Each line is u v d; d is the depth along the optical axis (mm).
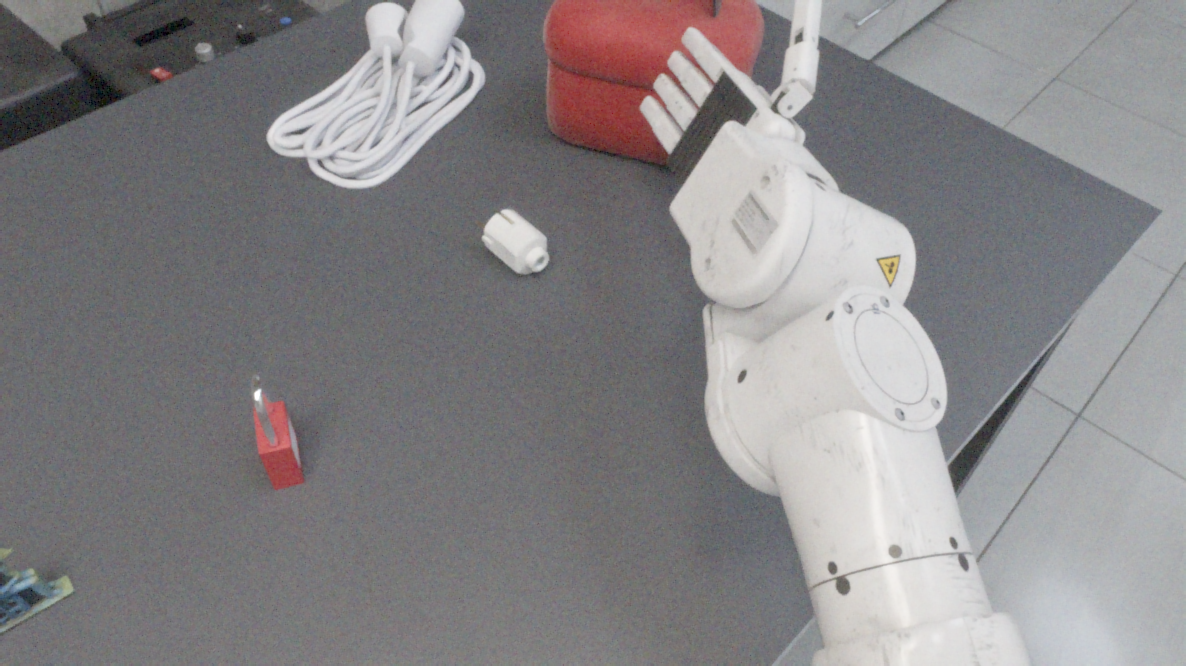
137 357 670
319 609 554
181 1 1218
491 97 888
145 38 1159
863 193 820
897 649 379
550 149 841
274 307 706
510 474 620
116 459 615
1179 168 2006
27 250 733
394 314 706
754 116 581
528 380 671
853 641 393
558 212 788
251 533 584
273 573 568
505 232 721
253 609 552
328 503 600
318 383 662
